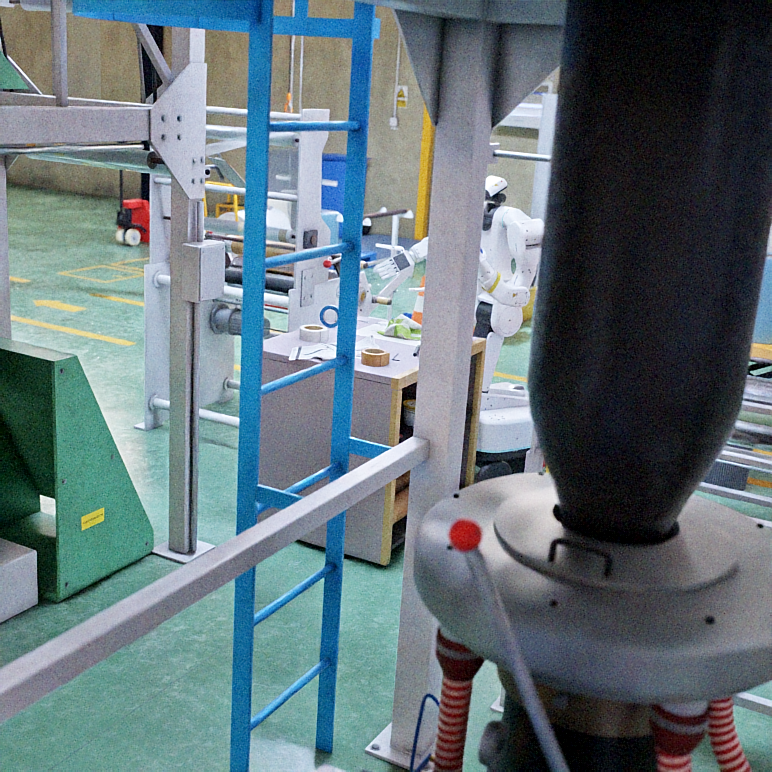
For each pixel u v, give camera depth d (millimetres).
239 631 2425
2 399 3876
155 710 3048
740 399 1609
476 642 1578
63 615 3533
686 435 1557
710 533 1756
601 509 1653
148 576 3840
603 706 1674
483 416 4689
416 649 2820
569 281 1555
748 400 4136
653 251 1474
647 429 1546
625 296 1501
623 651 1470
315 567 3996
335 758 2887
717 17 1383
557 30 2382
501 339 4773
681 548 1669
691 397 1535
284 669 3301
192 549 4020
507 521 1766
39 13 14235
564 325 1574
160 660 3305
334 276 5296
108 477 3699
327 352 4056
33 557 3533
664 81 1414
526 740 1786
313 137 4668
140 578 3821
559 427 1617
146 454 5034
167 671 3248
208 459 5023
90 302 8099
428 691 2844
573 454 1620
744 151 1445
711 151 1432
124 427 5385
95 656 1658
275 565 3991
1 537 4004
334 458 2682
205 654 3356
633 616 1510
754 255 1518
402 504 4233
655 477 1592
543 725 1437
